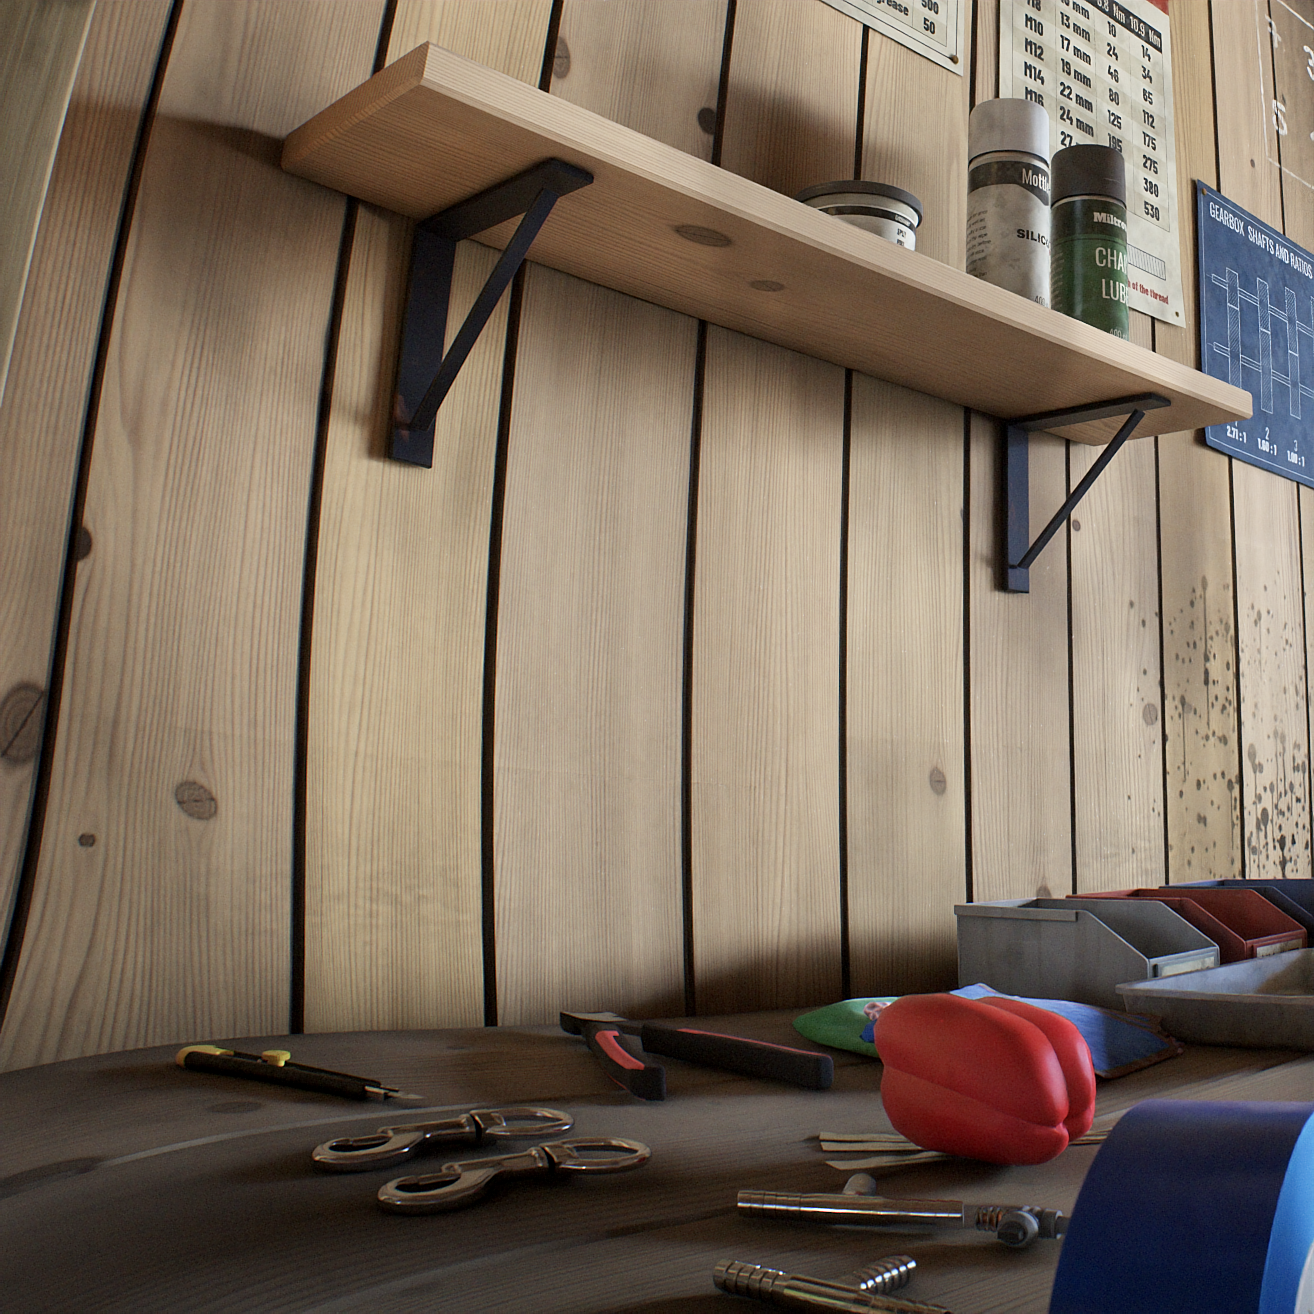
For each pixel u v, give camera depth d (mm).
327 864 683
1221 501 1559
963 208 1295
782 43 1142
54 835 567
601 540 904
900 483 1155
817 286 952
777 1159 503
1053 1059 513
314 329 759
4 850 548
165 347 675
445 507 811
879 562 1115
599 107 975
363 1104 510
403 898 716
